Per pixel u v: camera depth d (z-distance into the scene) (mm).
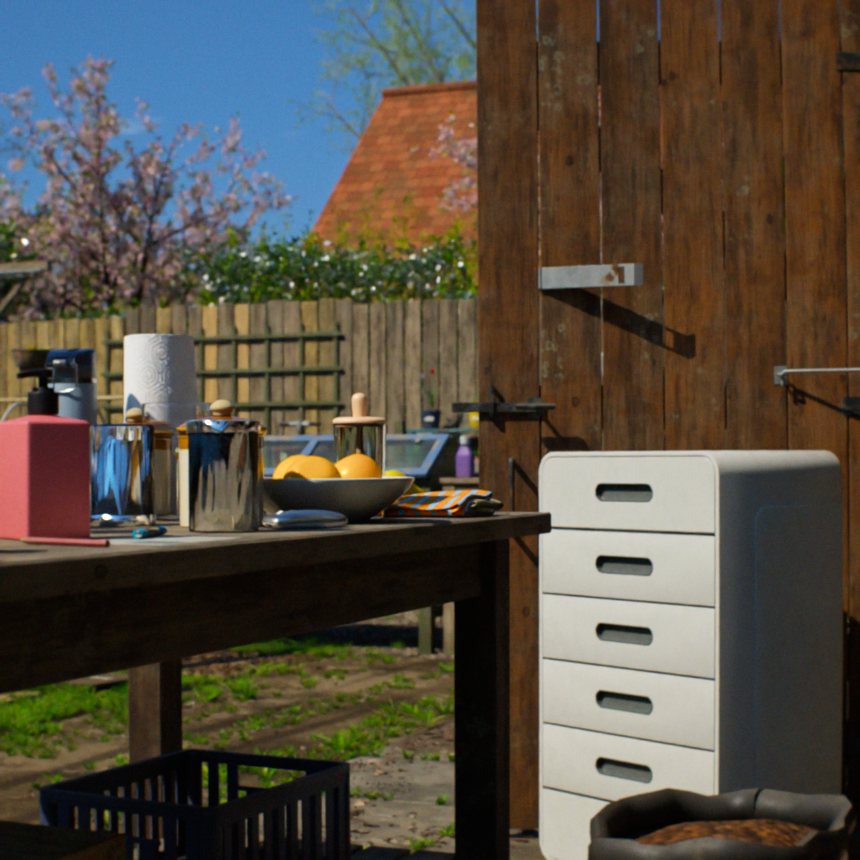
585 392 3954
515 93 3971
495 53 3975
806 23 3943
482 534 2496
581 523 3581
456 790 2688
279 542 1909
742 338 3939
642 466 3439
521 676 3950
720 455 3305
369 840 3945
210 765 2727
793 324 3934
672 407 3944
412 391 11098
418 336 11087
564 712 3618
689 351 3944
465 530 2433
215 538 1884
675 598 3363
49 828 2042
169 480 2624
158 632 1795
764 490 3354
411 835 4001
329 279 12341
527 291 3963
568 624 3610
